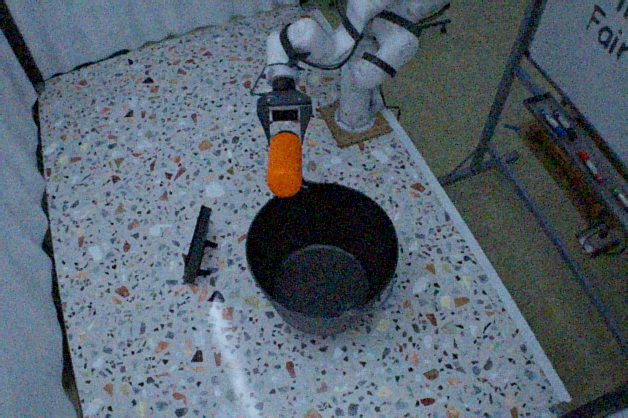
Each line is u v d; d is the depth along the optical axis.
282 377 1.183
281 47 1.191
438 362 1.196
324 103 1.653
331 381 1.176
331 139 1.570
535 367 1.180
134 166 1.524
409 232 1.392
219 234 1.394
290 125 1.603
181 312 1.272
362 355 1.210
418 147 2.578
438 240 1.377
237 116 1.627
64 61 1.730
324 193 1.231
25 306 1.060
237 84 1.707
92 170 1.519
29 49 1.628
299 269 1.330
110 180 1.497
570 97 1.593
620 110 1.400
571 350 1.991
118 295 1.296
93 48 1.749
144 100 1.676
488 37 3.066
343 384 1.172
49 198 1.465
